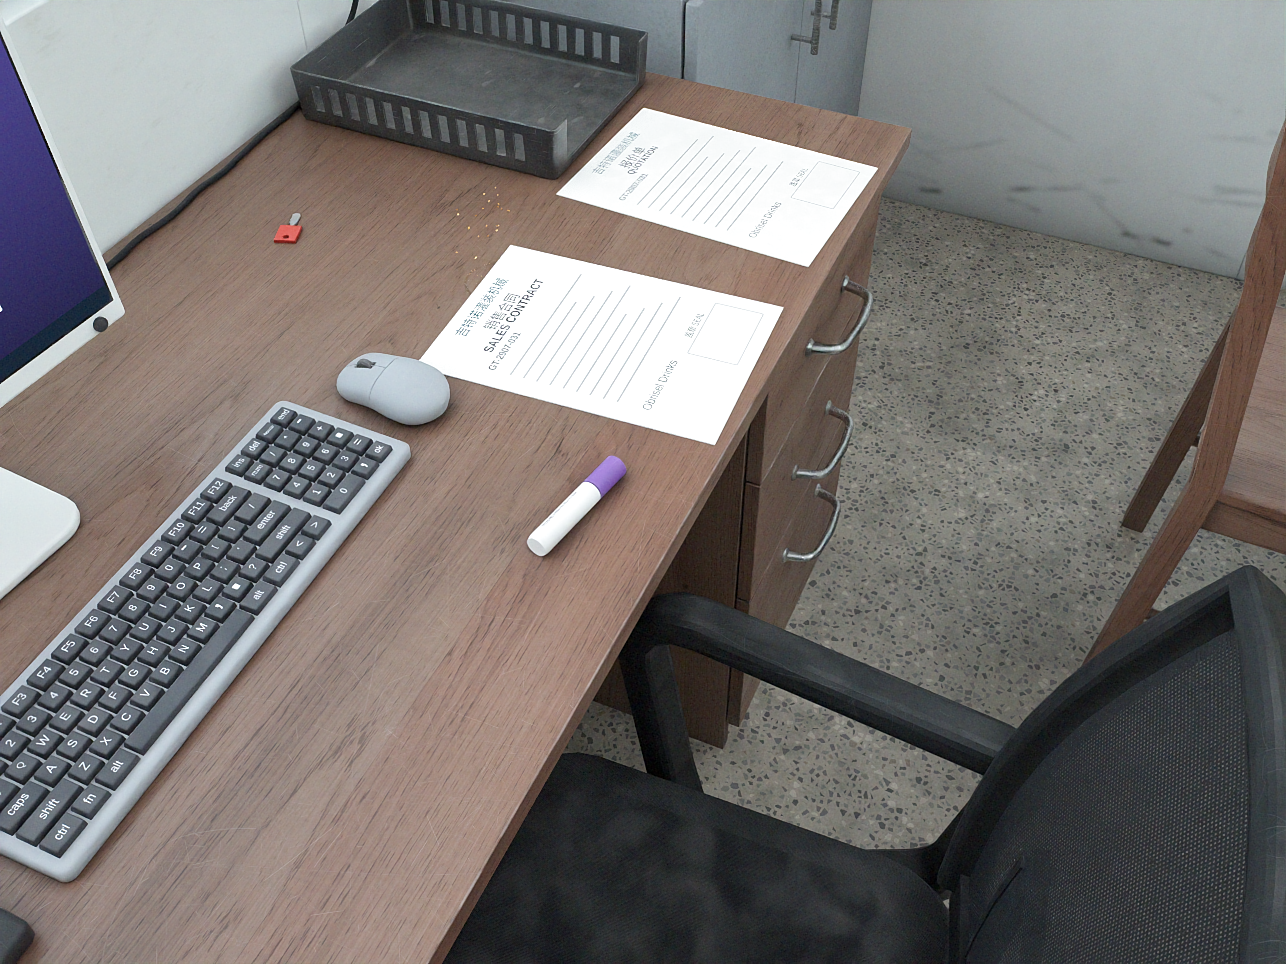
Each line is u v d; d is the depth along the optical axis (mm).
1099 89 2409
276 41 1501
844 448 1580
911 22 2474
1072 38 2367
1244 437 1560
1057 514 2094
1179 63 2318
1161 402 2288
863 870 1188
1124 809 845
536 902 1162
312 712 928
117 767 872
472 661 960
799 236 1347
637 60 1538
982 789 1049
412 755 902
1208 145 2394
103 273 1068
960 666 1879
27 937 797
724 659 1117
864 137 1490
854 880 1177
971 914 1080
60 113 1238
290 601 990
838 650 1900
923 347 2397
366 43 1595
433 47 1640
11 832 839
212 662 935
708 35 1649
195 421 1147
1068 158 2524
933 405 2283
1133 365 2360
